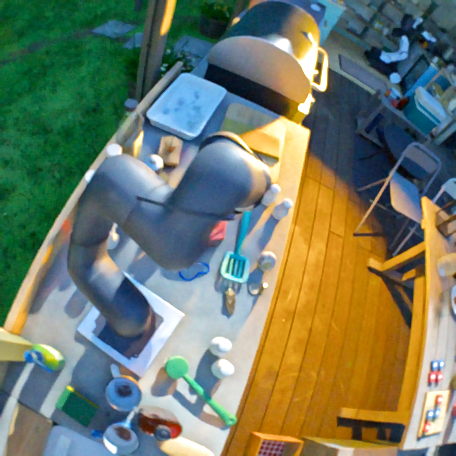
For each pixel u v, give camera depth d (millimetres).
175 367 645
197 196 305
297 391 1590
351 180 2475
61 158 2120
